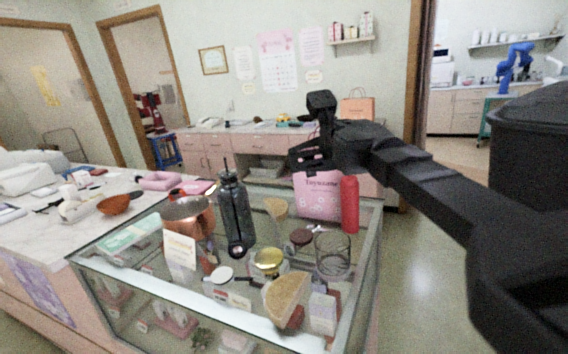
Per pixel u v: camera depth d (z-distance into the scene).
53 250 0.858
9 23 2.647
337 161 0.296
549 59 3.041
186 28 2.603
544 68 3.737
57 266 0.809
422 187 0.189
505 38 3.776
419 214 2.371
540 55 3.702
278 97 2.482
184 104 3.005
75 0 3.088
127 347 0.930
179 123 5.556
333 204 0.821
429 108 4.142
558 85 1.102
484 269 0.113
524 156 0.967
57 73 3.823
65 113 4.170
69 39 3.092
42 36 3.617
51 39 3.563
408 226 2.228
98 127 3.943
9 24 2.654
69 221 1.005
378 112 2.155
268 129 2.211
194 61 2.721
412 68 1.918
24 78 4.246
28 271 1.069
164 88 4.916
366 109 1.910
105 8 2.944
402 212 2.405
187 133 2.600
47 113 4.399
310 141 0.463
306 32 2.138
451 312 1.471
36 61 3.917
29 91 4.347
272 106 2.547
